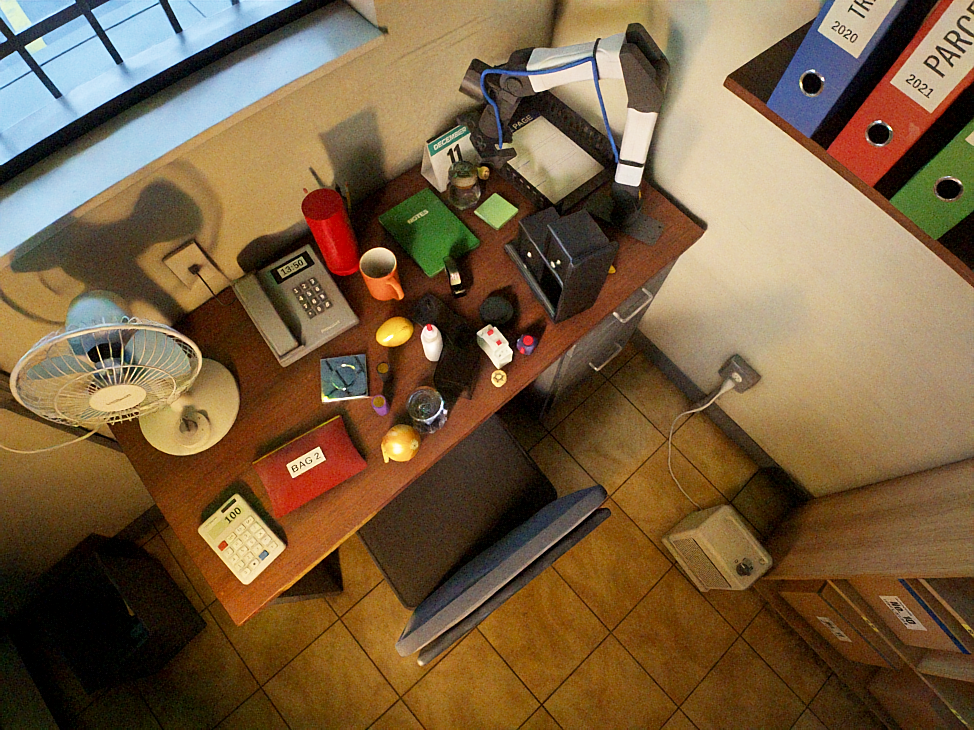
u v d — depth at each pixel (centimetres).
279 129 94.1
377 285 107.9
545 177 128.6
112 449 124.8
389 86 104.7
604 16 111.9
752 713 154.5
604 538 171.2
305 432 101.7
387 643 156.5
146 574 147.2
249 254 112.0
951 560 88.4
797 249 113.4
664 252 123.4
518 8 112.5
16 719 133.8
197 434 98.3
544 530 84.3
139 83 81.7
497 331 106.5
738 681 157.6
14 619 143.0
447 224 121.3
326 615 158.2
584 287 104.4
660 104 89.6
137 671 136.1
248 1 90.1
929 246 63.0
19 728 133.1
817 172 98.0
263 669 151.7
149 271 96.2
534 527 88.1
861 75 60.6
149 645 130.5
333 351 109.8
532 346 108.9
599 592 165.1
